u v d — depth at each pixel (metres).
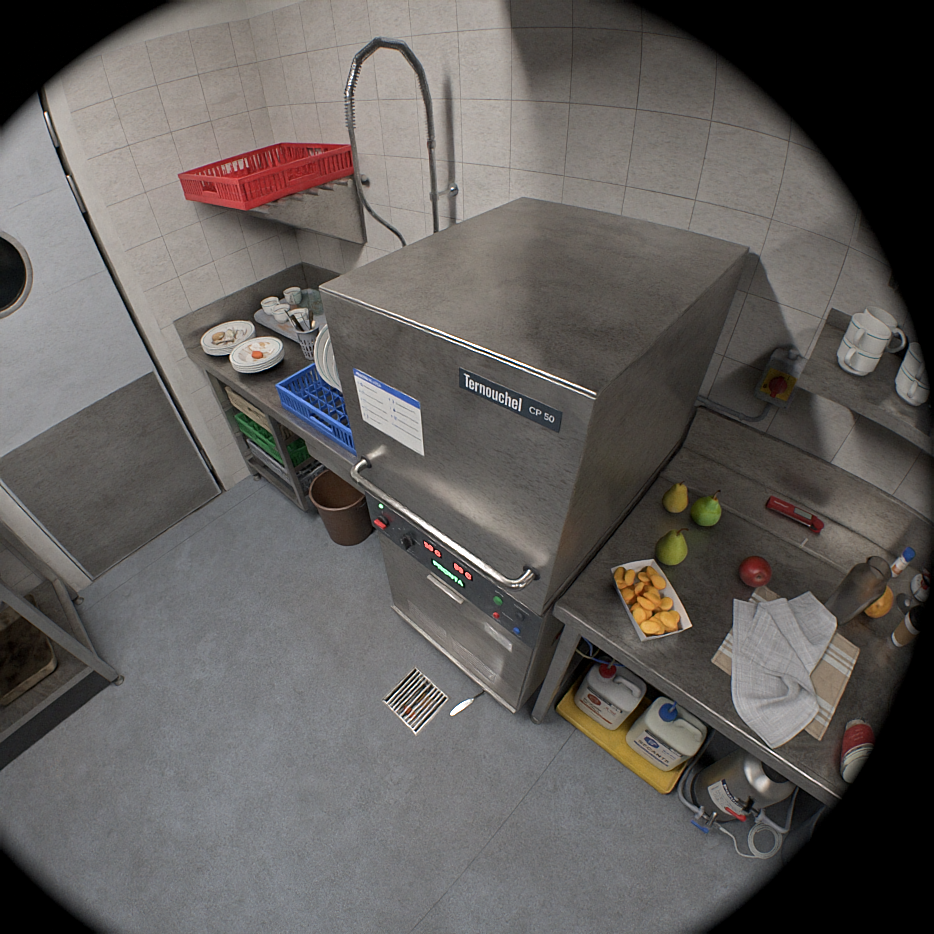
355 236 1.872
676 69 0.841
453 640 1.657
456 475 0.991
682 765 1.499
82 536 2.186
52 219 1.506
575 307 0.791
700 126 0.888
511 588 0.966
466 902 1.325
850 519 1.095
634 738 1.518
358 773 1.630
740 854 1.284
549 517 0.845
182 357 2.145
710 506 1.131
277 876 1.416
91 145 1.469
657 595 1.006
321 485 2.294
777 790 1.099
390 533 1.470
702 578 1.076
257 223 2.081
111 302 1.805
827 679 0.867
